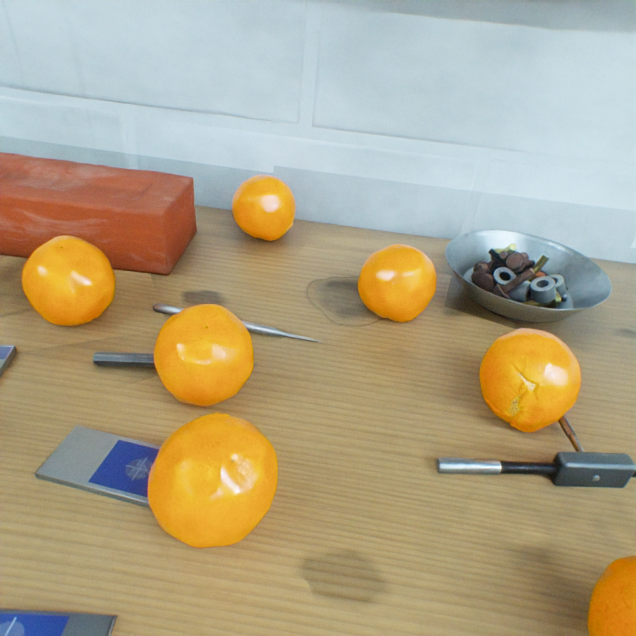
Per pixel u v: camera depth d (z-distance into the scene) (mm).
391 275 443
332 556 294
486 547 307
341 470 342
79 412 364
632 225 607
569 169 582
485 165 592
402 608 275
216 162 629
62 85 601
